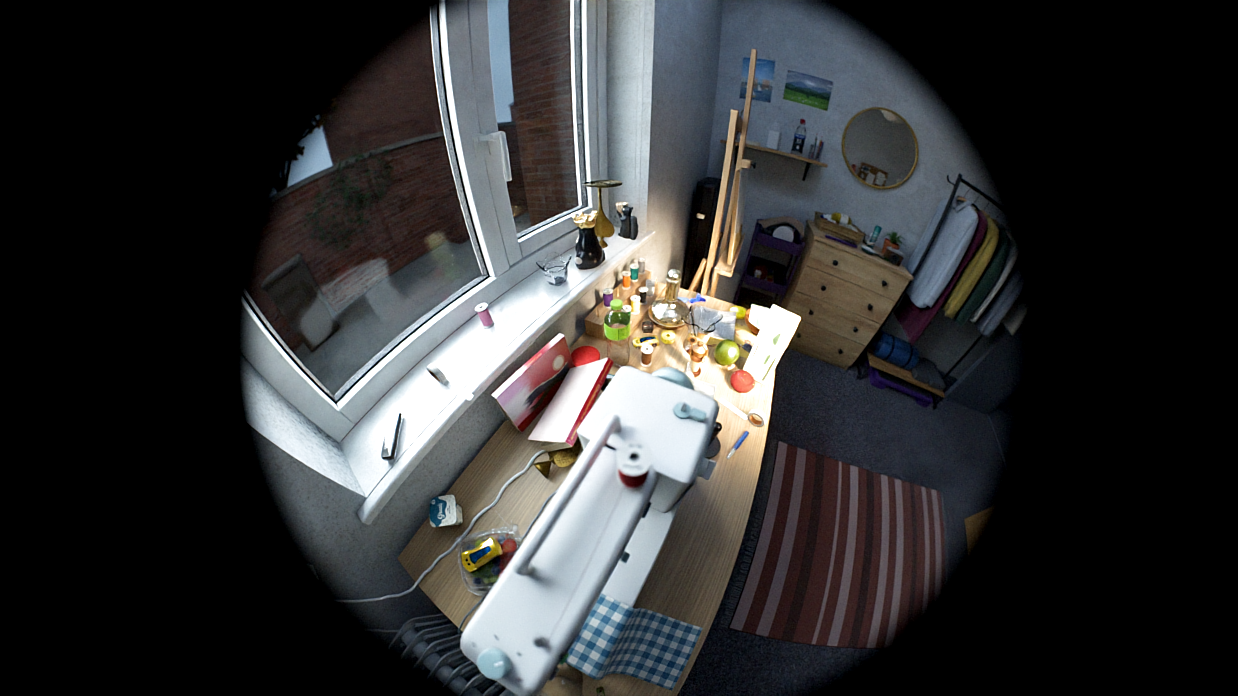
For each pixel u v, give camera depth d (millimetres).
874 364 1493
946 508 784
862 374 1580
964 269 789
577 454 486
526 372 522
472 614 269
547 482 482
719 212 901
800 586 736
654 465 250
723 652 579
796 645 542
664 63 620
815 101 979
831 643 501
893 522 840
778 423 1376
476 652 106
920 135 730
